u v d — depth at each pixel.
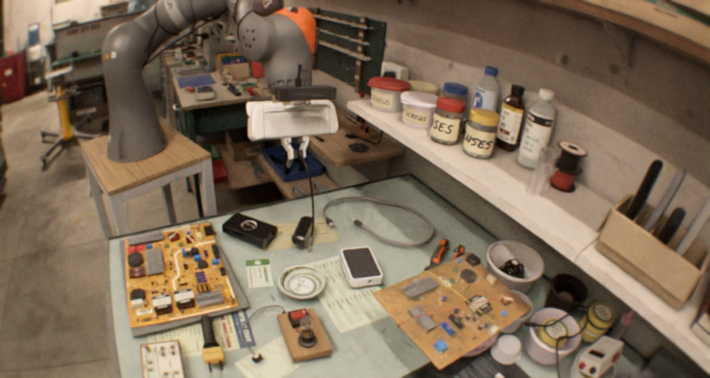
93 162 1.063
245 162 2.298
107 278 0.698
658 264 0.403
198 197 1.946
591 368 0.495
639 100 0.559
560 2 0.472
